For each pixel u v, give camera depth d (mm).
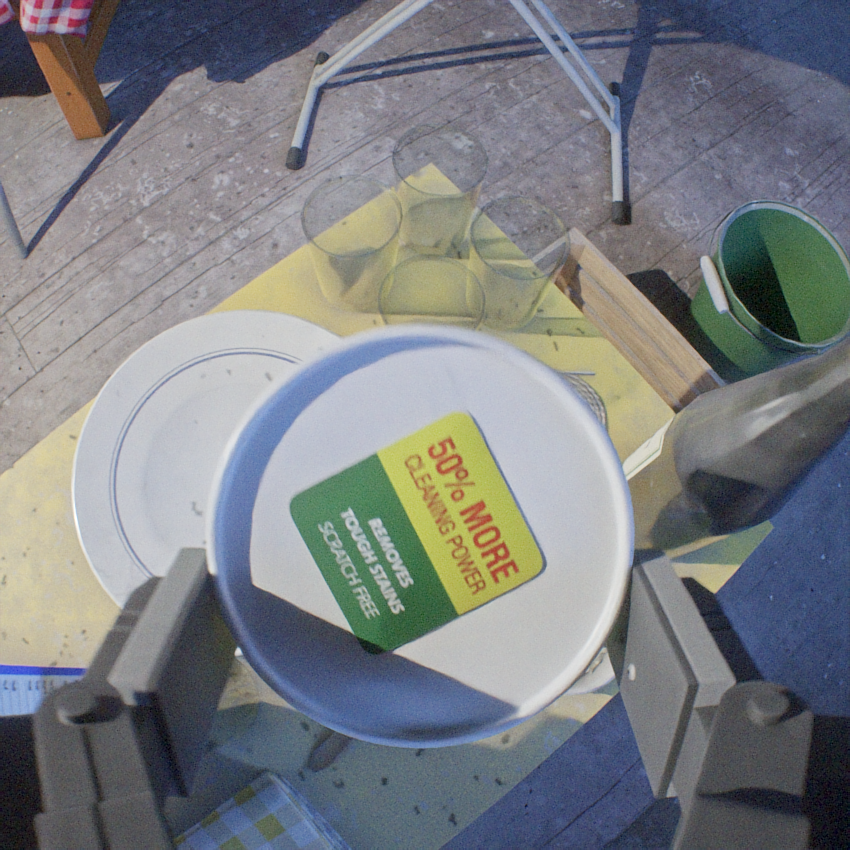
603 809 1082
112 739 70
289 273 567
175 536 470
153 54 1526
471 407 110
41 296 1308
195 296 1326
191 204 1390
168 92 1486
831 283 1183
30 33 997
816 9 1780
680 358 1139
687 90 1583
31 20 971
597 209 1443
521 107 1521
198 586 102
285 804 398
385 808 448
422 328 107
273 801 398
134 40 1543
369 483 109
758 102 1596
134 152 1427
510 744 467
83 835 52
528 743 468
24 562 481
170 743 85
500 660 111
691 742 83
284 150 1443
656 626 96
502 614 110
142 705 83
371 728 110
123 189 1395
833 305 1176
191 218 1379
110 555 451
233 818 393
